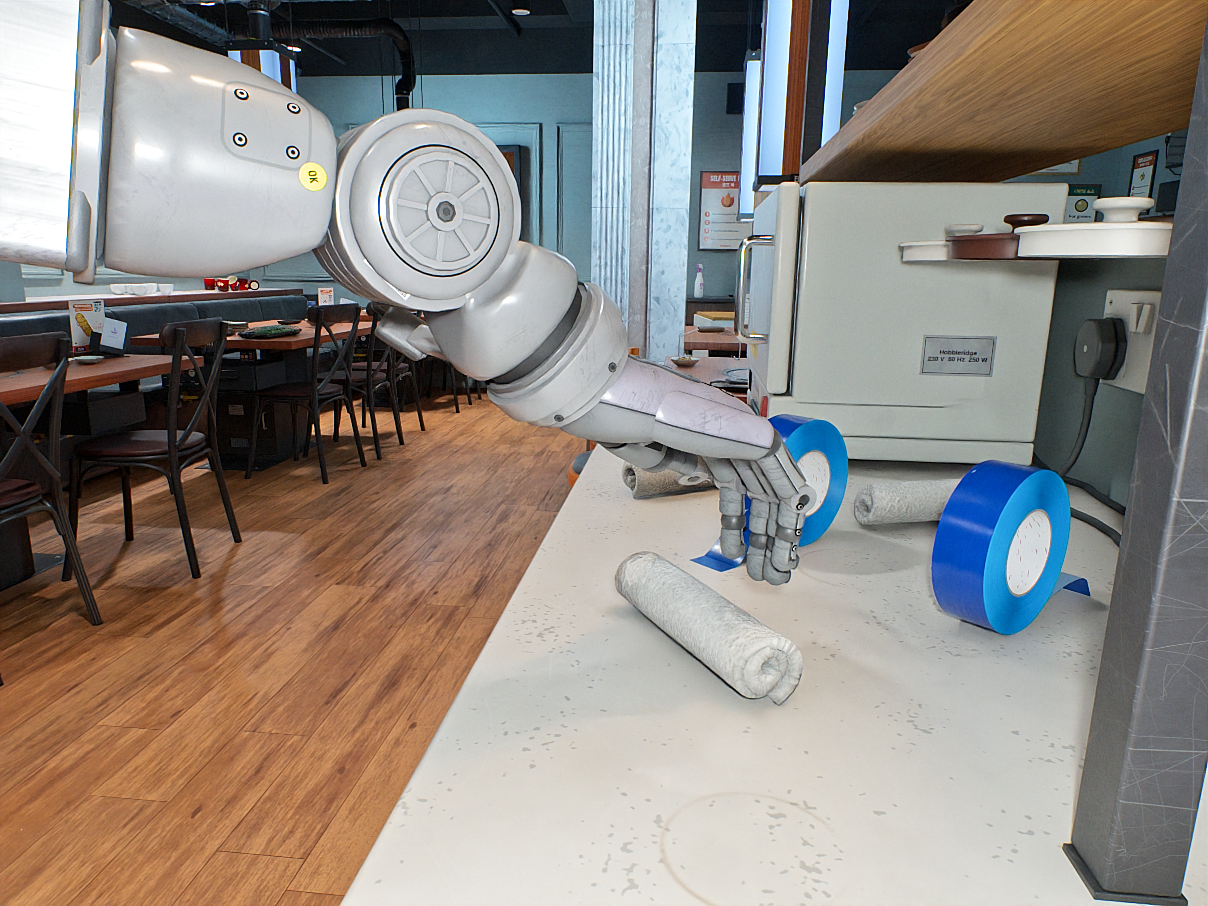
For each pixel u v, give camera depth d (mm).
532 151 7212
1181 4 358
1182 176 242
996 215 795
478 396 7073
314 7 6783
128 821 1679
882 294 822
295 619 2645
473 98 7167
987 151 796
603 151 3616
